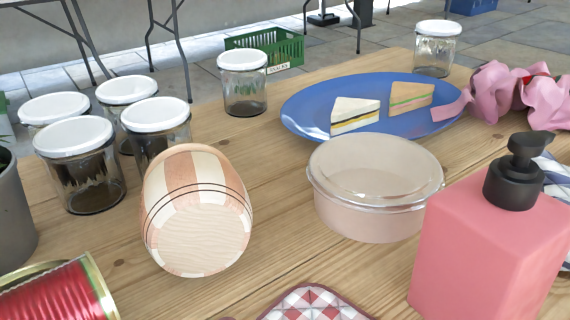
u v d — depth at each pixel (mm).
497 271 275
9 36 2618
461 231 290
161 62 3162
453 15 4064
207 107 740
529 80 623
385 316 365
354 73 858
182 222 356
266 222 474
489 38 3408
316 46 3385
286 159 586
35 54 2742
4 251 406
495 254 271
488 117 638
